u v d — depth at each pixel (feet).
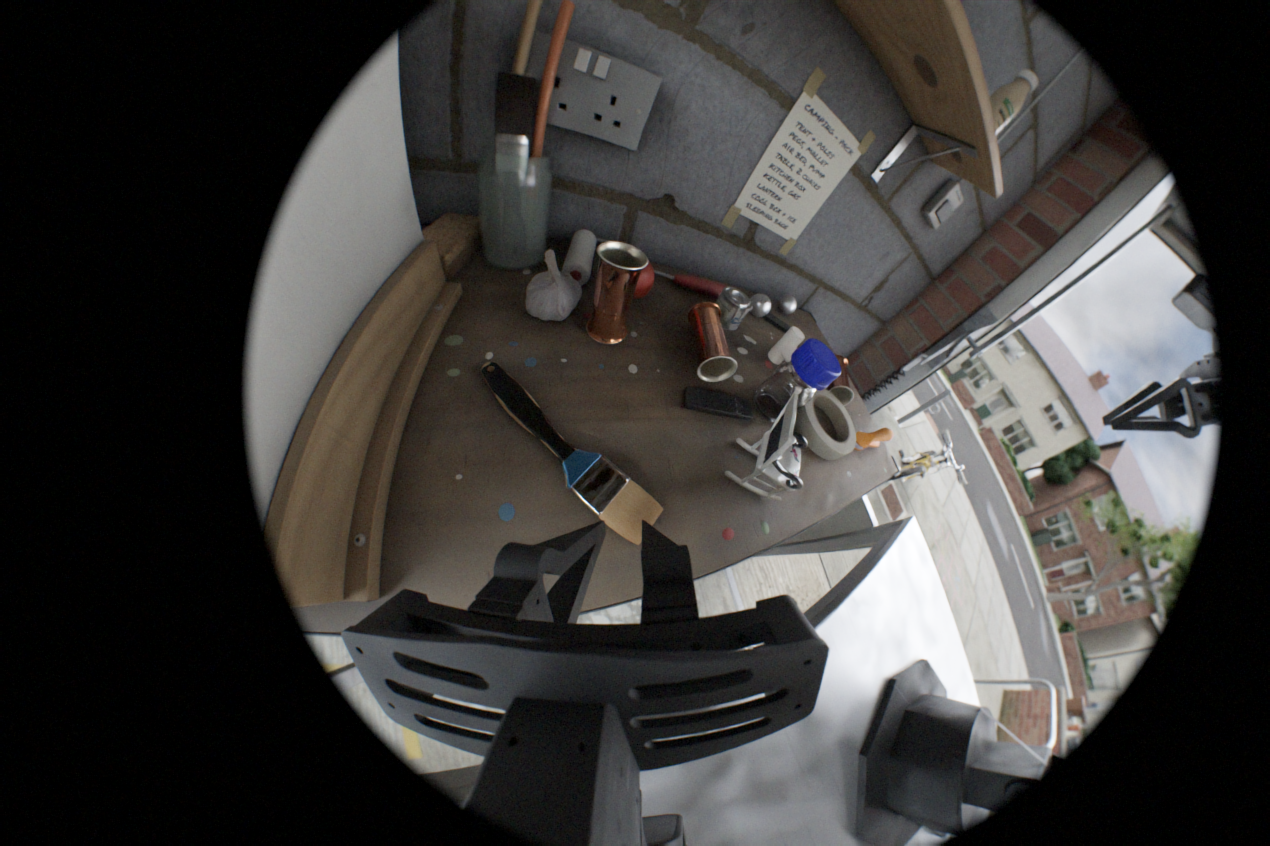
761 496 0.777
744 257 1.418
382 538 0.213
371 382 0.257
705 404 0.837
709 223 1.164
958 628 4.625
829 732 0.351
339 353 0.181
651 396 0.775
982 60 0.427
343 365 0.184
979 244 1.653
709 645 0.181
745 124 0.771
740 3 0.357
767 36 0.468
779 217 1.222
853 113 0.762
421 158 0.388
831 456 1.027
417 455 0.330
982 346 1.636
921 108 0.641
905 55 0.418
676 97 0.622
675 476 0.670
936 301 2.099
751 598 3.054
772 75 0.603
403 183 0.243
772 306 1.674
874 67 0.567
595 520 0.500
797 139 0.856
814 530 1.973
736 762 0.256
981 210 1.349
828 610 0.613
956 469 5.039
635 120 0.598
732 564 0.606
